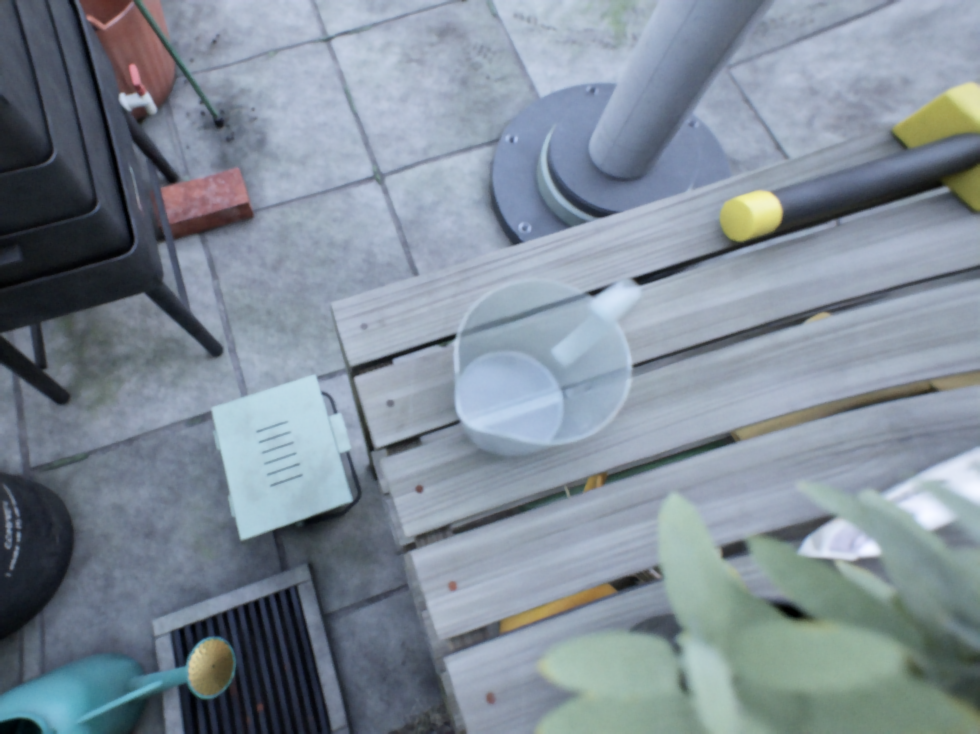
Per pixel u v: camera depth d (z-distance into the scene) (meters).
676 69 1.049
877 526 0.216
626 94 1.158
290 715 1.120
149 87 1.504
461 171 1.510
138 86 1.093
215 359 1.358
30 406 1.333
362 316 0.458
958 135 0.462
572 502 0.409
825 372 0.435
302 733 1.078
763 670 0.182
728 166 1.438
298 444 1.085
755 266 0.464
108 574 1.215
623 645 0.188
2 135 0.657
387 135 1.554
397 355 0.455
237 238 1.462
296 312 1.393
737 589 0.254
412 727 1.112
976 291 0.453
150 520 1.246
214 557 1.219
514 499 0.410
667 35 1.018
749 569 0.394
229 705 1.128
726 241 0.471
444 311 0.457
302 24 1.680
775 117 1.535
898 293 0.817
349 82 1.612
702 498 0.408
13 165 0.700
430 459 0.420
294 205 1.491
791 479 0.412
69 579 1.214
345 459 1.277
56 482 1.278
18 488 1.115
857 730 0.201
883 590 0.286
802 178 0.487
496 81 1.602
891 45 1.579
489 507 0.409
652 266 0.466
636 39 1.631
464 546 0.401
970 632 0.209
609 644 0.187
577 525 0.404
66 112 0.812
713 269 0.464
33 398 1.339
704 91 1.105
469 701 0.372
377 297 0.463
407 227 1.461
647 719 0.219
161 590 1.202
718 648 0.247
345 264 1.432
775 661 0.180
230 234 1.467
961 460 0.396
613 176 1.326
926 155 0.454
